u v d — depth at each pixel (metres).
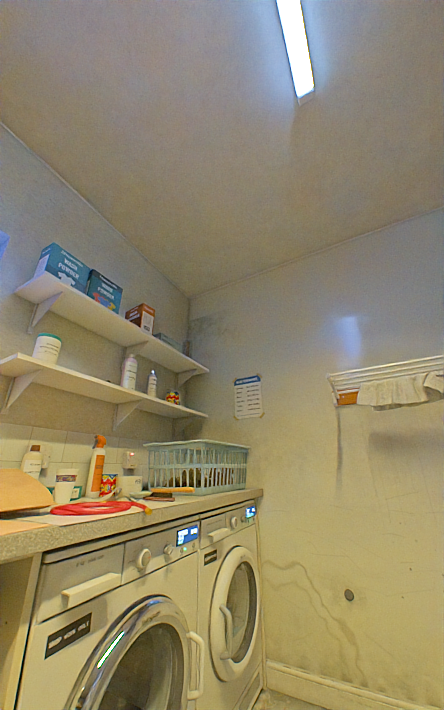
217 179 1.437
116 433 1.427
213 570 1.051
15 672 0.467
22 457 1.004
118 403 1.452
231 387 1.901
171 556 0.857
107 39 0.943
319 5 0.878
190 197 1.530
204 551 1.024
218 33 0.938
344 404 1.483
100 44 0.954
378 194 1.527
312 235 1.798
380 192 1.516
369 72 1.040
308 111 1.160
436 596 1.074
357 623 1.162
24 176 1.226
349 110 1.157
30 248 1.192
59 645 0.530
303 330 1.778
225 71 1.034
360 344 1.568
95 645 0.594
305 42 0.926
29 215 1.215
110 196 1.512
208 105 1.135
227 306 2.183
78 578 0.588
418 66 1.021
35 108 1.124
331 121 1.196
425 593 1.092
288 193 1.518
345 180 1.450
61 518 0.618
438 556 1.112
